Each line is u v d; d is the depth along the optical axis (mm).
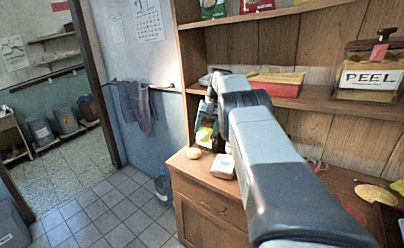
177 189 982
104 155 2558
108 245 1350
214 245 915
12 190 1511
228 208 729
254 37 732
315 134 678
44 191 2079
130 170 2160
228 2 756
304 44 607
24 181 2322
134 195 1793
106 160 2440
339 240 127
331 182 603
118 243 1352
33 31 2849
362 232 129
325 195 157
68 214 1709
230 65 869
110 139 2063
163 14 1077
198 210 902
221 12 684
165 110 1407
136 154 2053
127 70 1590
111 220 1568
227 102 338
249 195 203
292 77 590
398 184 513
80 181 2143
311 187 167
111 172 2193
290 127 745
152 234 1370
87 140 3060
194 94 946
